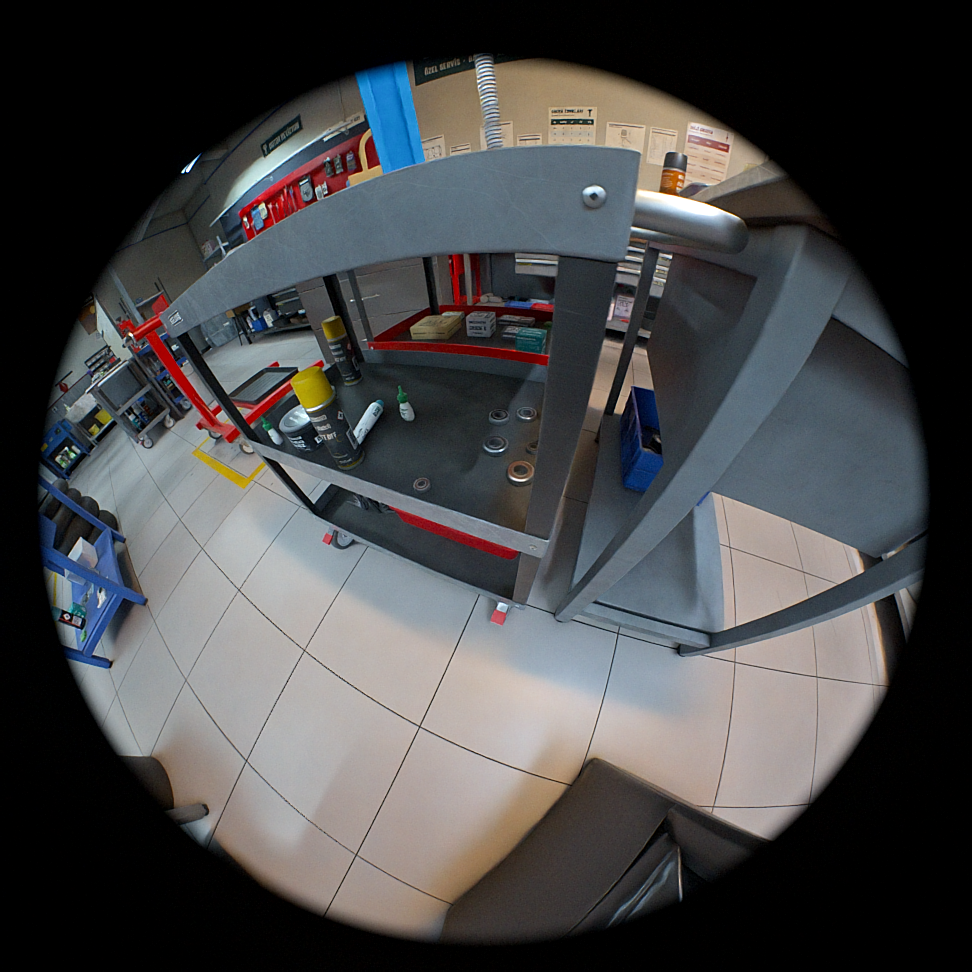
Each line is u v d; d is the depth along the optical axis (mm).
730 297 155
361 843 360
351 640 717
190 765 390
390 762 510
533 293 2249
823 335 98
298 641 707
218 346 4043
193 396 1032
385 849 356
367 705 603
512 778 484
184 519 1040
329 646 703
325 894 239
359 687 633
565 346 135
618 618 575
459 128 1117
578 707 584
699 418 177
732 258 125
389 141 82
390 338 860
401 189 86
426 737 556
